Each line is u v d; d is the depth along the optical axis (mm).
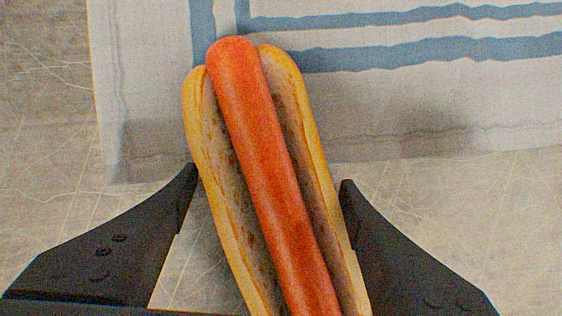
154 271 100
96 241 94
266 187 128
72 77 158
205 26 162
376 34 169
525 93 174
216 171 130
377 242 111
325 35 167
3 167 155
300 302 131
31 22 156
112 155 158
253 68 122
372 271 108
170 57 160
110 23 158
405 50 168
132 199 159
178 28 161
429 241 171
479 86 168
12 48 156
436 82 165
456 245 172
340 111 167
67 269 83
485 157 174
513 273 175
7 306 67
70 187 157
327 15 167
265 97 125
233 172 139
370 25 168
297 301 132
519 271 175
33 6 156
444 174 172
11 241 155
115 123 158
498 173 174
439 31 166
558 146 177
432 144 166
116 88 158
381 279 100
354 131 167
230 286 163
